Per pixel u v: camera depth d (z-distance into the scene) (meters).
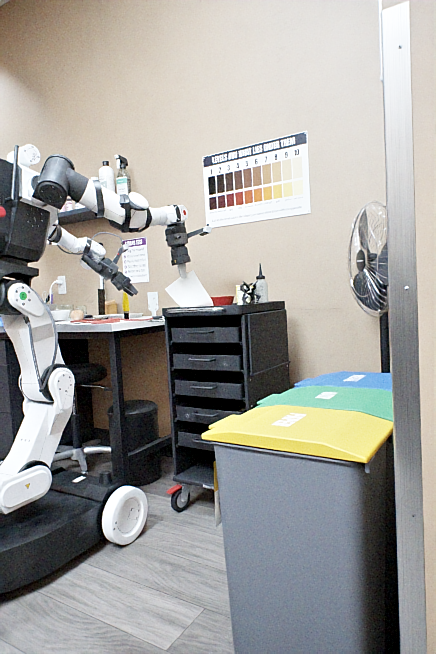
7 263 1.537
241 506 0.977
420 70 0.679
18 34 3.016
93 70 2.695
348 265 1.806
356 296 1.843
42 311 1.626
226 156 2.272
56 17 2.819
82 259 2.077
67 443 2.980
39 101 2.963
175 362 1.896
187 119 2.379
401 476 0.740
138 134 2.558
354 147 1.949
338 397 1.206
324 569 0.889
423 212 0.692
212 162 2.317
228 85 2.238
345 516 0.855
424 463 0.721
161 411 2.637
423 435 0.719
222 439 0.973
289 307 2.166
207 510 1.936
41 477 1.599
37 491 1.585
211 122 2.306
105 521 1.634
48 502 1.698
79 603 1.380
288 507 0.916
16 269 1.565
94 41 2.672
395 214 0.712
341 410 1.074
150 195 2.549
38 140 2.999
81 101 2.767
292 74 2.065
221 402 2.180
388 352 1.699
